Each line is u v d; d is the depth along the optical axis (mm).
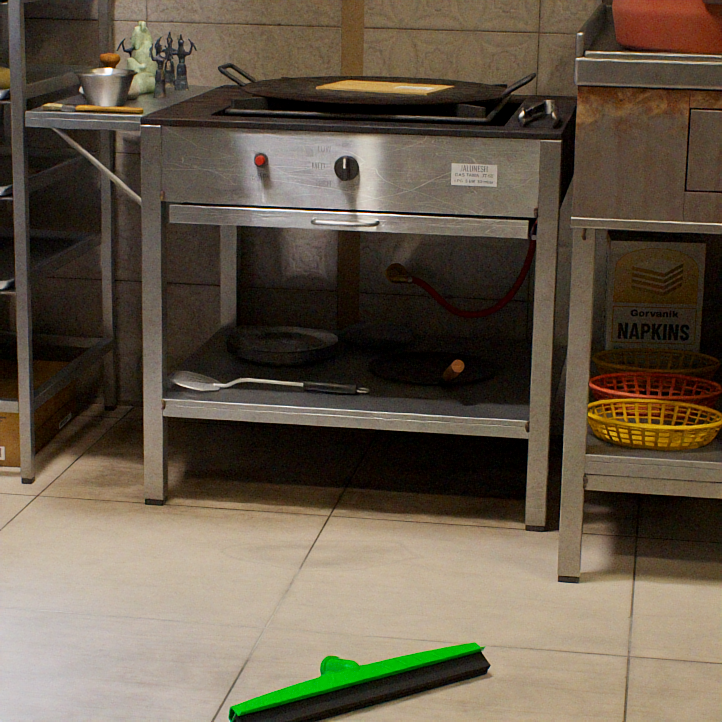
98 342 4350
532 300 4275
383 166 3520
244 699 2850
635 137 3160
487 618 3191
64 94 4339
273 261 4352
